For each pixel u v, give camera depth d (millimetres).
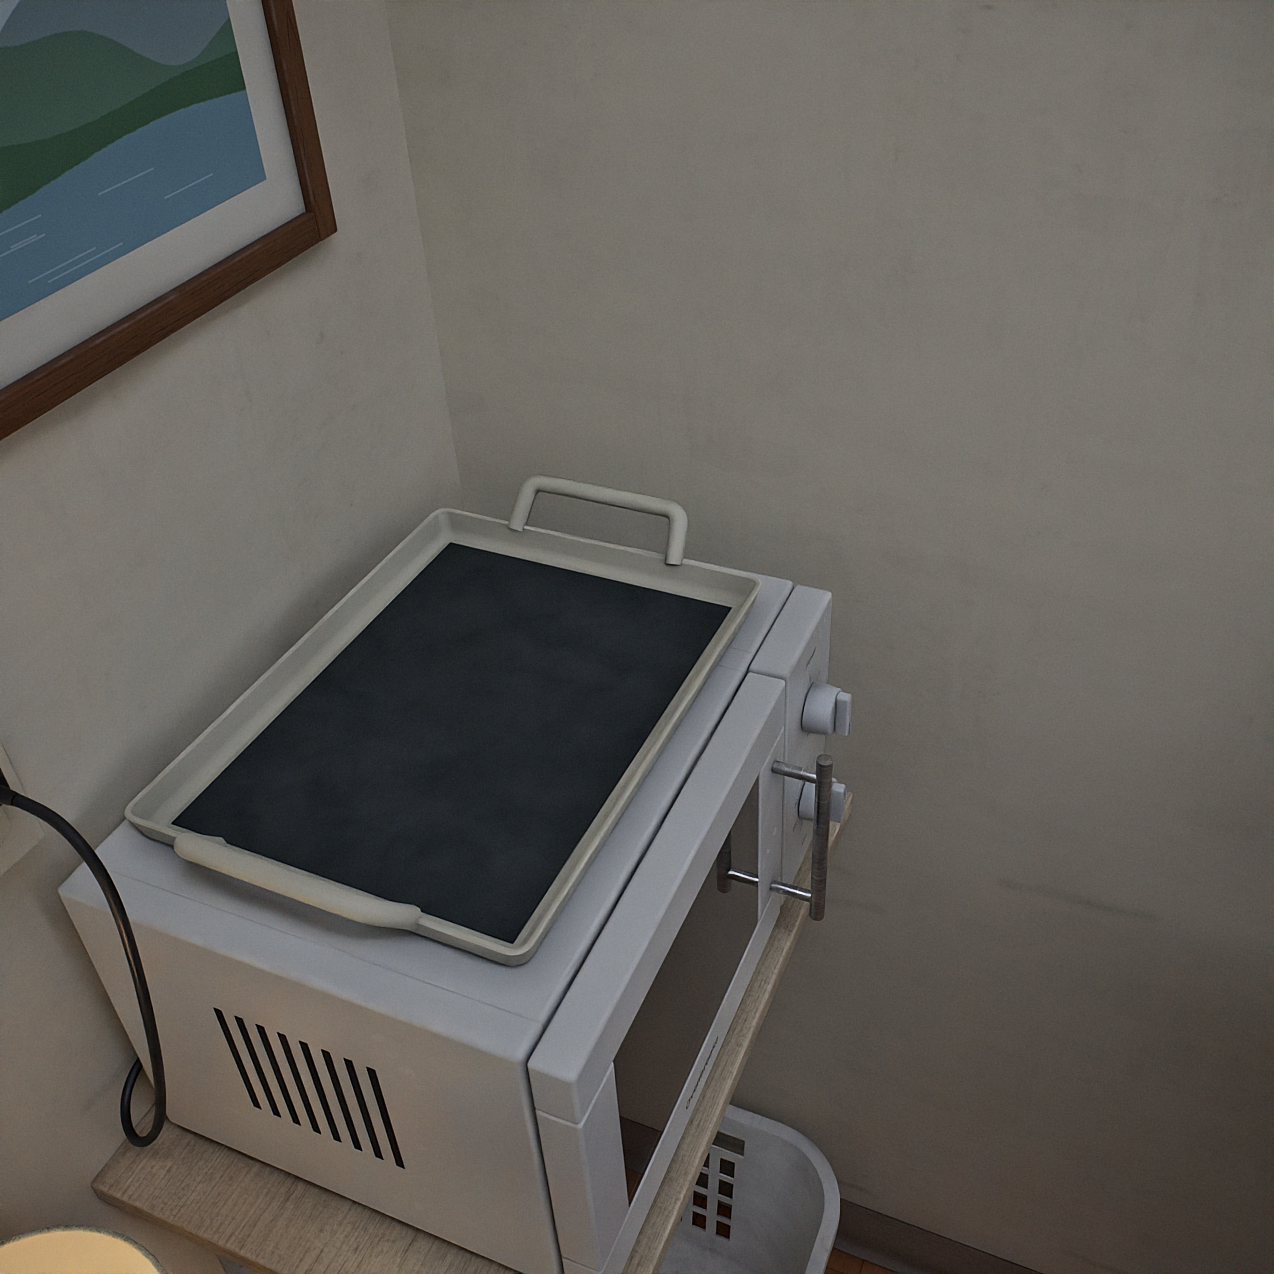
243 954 741
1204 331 853
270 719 896
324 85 909
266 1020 773
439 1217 842
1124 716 1057
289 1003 747
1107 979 1242
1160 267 841
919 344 939
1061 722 1086
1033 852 1185
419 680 921
